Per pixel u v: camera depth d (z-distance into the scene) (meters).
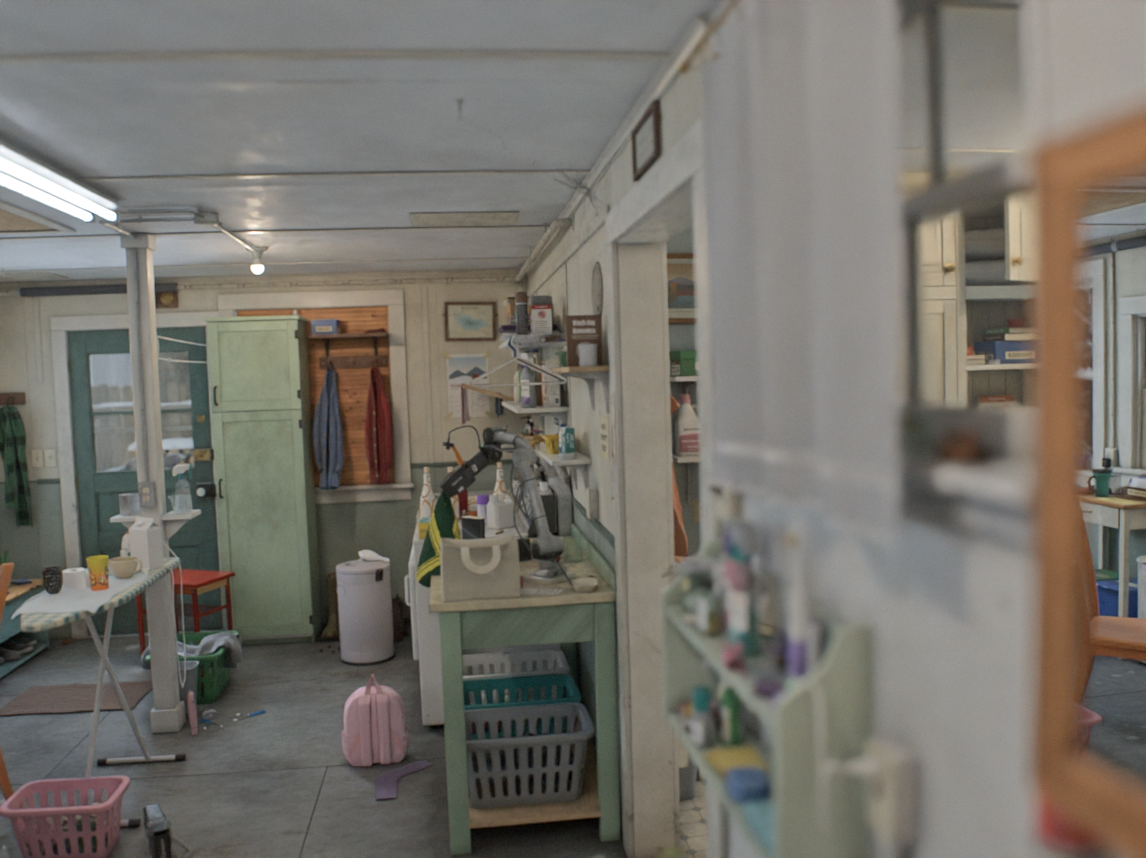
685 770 3.522
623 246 2.979
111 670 3.629
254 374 5.712
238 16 1.776
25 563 6.005
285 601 5.813
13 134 2.503
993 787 0.957
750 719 1.787
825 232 1.116
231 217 3.957
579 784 3.389
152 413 4.298
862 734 1.247
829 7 1.077
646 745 3.083
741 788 1.484
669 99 2.224
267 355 5.716
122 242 4.223
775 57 1.269
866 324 1.046
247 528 5.758
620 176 2.882
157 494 4.321
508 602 3.148
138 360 4.258
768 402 1.329
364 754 3.929
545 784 3.360
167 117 2.431
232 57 1.981
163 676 4.370
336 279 6.166
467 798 3.173
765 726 1.699
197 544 6.150
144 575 3.792
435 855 3.181
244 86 2.208
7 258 4.833
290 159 2.967
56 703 4.780
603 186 3.195
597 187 3.188
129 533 3.914
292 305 6.118
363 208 3.881
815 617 1.402
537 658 4.265
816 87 1.107
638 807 3.092
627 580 3.044
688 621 1.751
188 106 2.344
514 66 2.148
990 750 0.962
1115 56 0.735
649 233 2.782
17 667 5.441
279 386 5.736
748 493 1.752
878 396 1.032
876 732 1.236
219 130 2.585
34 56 1.909
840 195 1.076
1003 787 0.939
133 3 1.683
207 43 1.911
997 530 0.908
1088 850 0.712
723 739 1.728
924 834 1.108
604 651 3.205
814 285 1.259
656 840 3.107
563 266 4.371
